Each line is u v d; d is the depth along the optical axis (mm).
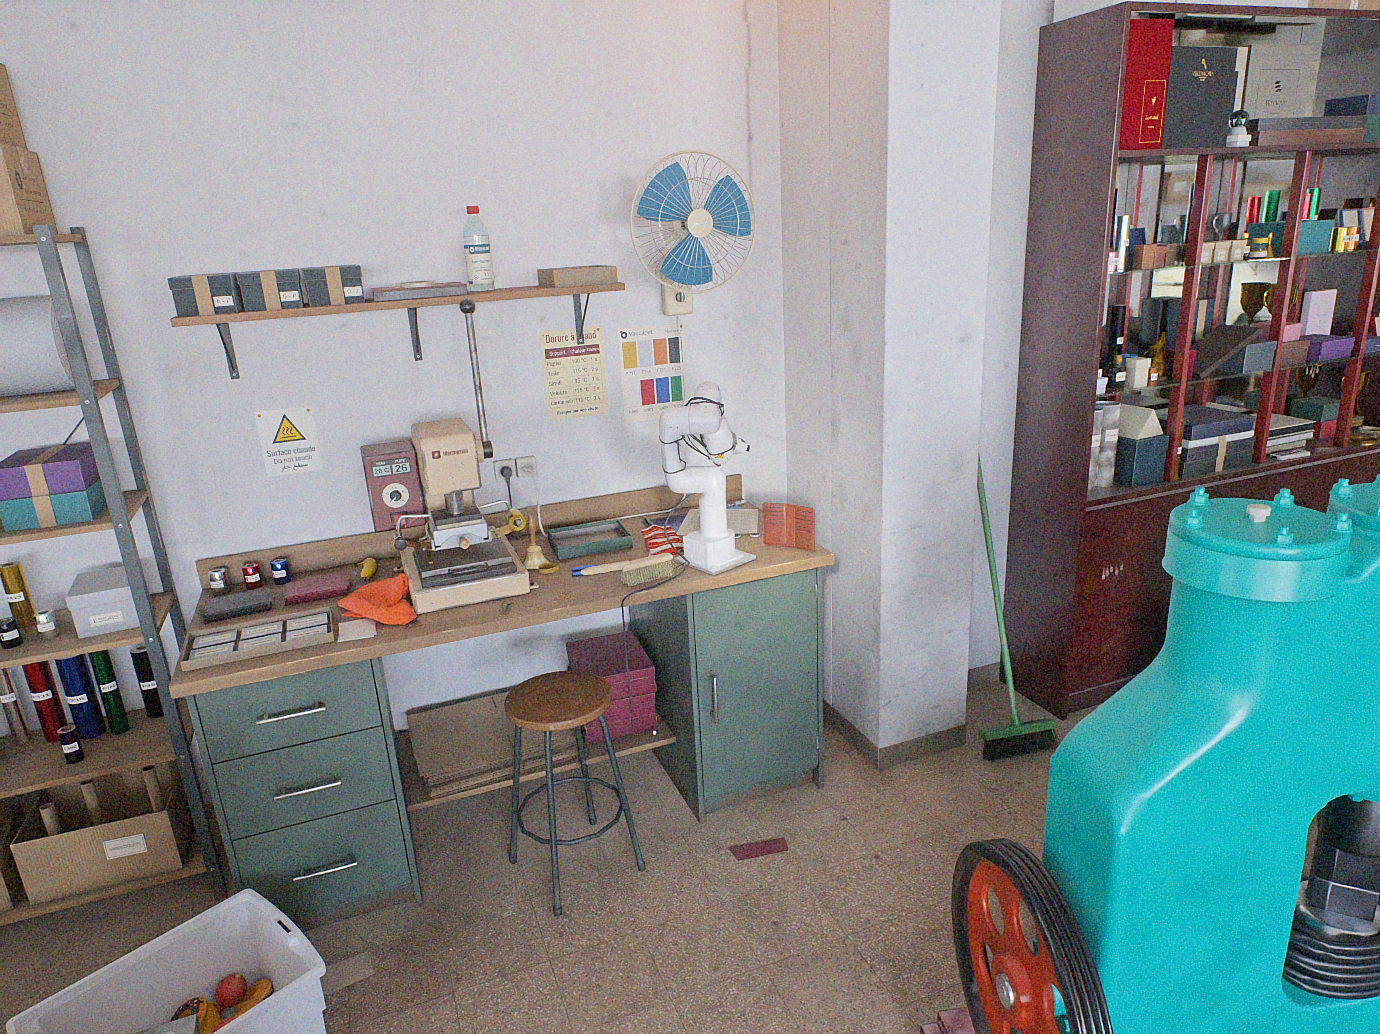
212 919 2206
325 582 2637
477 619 2392
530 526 2709
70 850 2490
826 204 2809
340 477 2801
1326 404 3611
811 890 2556
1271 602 1351
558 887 2500
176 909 2622
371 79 2535
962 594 3012
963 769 3066
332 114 2524
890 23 2371
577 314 2925
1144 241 3128
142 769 2675
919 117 2474
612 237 2904
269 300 2410
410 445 2619
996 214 3023
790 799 2960
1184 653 1463
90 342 2464
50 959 2462
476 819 2949
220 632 2365
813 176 2854
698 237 2740
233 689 2215
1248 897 1503
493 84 2652
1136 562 3238
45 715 2556
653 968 2319
